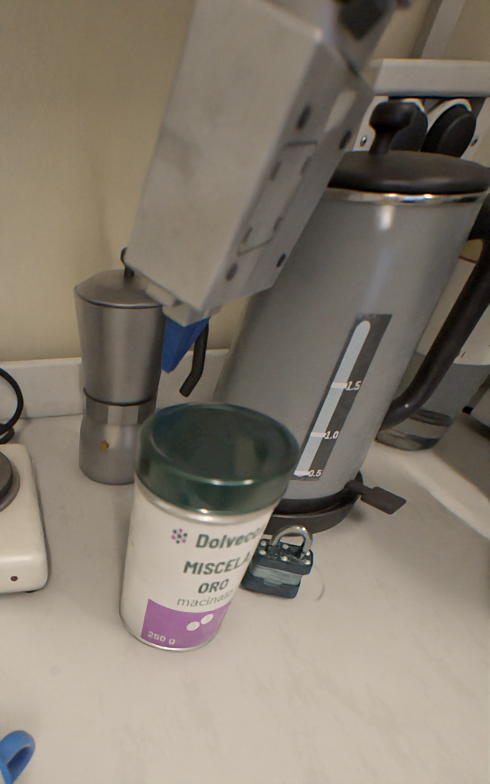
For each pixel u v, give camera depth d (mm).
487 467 450
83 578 343
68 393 494
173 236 175
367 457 461
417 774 245
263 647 301
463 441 484
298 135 154
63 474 437
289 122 143
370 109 338
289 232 214
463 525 389
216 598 255
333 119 169
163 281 187
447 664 293
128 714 268
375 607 326
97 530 381
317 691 279
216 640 305
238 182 155
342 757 251
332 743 257
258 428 216
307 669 290
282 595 325
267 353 299
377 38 150
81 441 415
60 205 385
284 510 366
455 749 255
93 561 356
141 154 368
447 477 438
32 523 309
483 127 358
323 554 363
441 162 228
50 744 255
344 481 355
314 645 303
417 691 280
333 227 243
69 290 437
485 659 296
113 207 392
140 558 250
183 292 185
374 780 243
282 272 271
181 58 144
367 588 338
